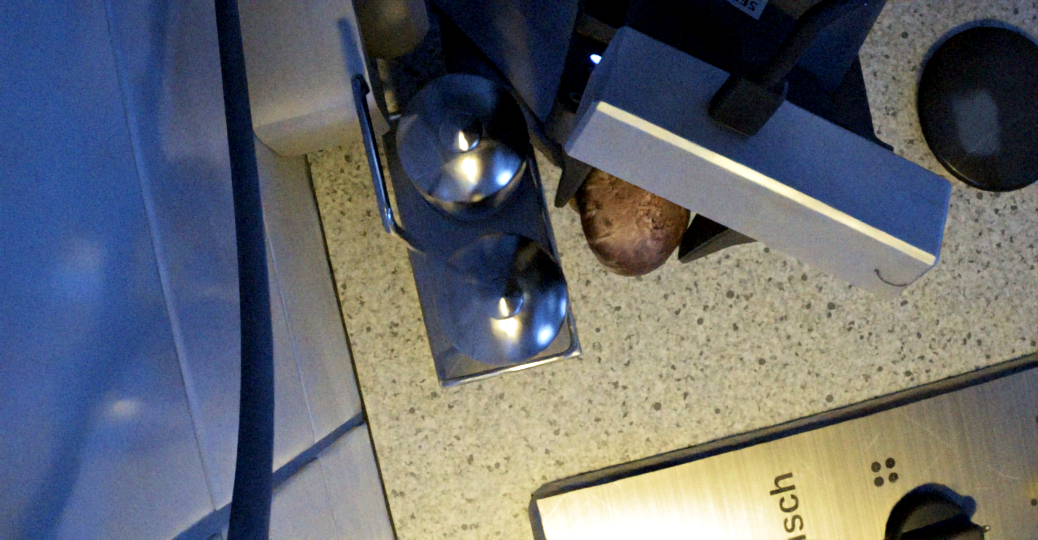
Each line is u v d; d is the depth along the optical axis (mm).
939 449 583
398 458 589
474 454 589
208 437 289
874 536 581
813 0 375
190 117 351
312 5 453
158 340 267
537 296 455
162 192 300
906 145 595
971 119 584
